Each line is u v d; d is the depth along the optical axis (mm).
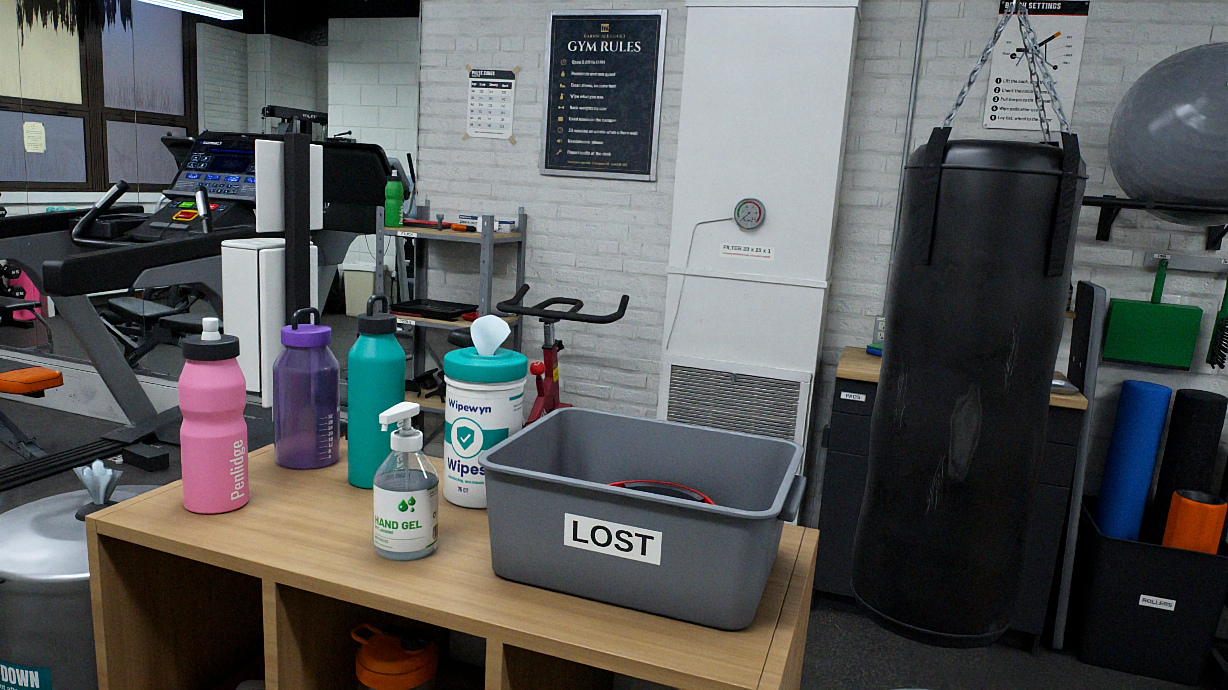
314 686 946
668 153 3270
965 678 2569
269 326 1444
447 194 3625
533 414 3060
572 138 3377
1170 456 2721
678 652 749
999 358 1592
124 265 2473
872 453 1809
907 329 1689
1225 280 2719
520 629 770
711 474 1001
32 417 4447
